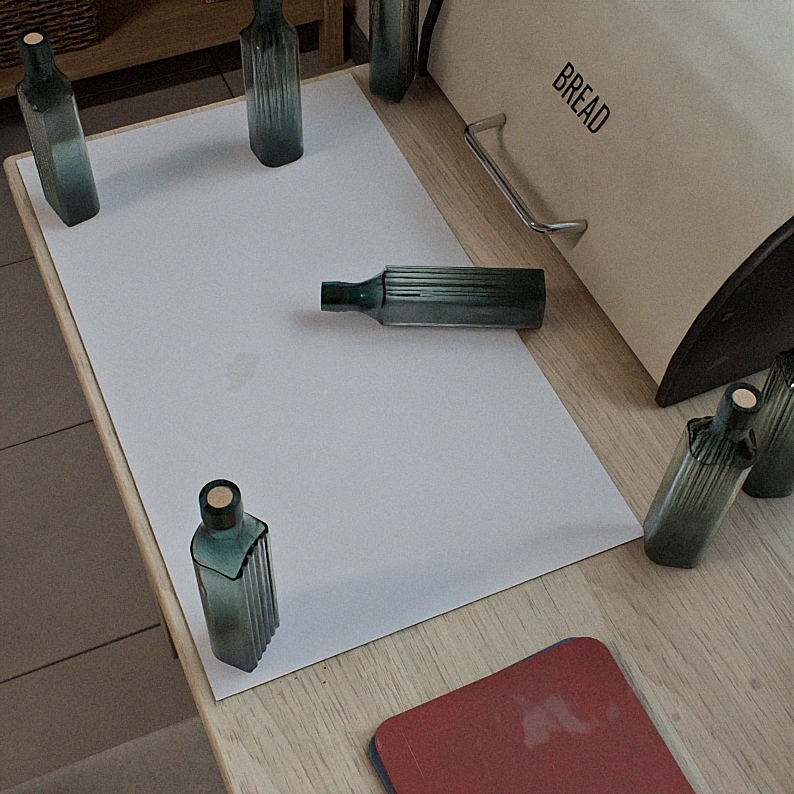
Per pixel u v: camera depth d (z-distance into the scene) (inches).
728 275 29.98
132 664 59.49
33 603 61.31
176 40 80.53
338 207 36.90
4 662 59.41
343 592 29.21
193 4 82.86
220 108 39.48
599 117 33.31
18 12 75.54
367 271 35.37
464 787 26.20
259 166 37.90
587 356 33.71
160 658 59.71
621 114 32.82
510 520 30.48
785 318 31.78
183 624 28.70
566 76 34.23
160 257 35.55
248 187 37.34
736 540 30.32
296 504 30.65
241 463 31.35
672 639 28.69
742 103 30.76
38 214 36.50
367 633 28.58
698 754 27.05
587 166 33.64
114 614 61.04
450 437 31.94
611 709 27.31
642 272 32.23
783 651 28.56
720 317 30.33
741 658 28.44
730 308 30.21
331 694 27.74
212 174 37.65
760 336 31.93
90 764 38.16
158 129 38.83
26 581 62.04
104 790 37.69
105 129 82.34
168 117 39.26
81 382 33.02
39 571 62.39
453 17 38.14
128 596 61.64
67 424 67.87
